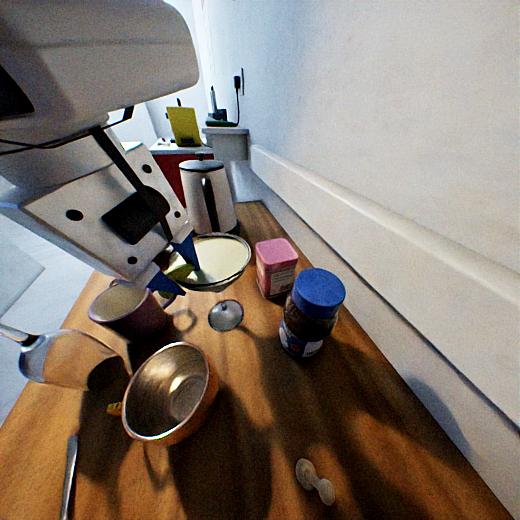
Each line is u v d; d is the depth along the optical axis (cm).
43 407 23.1
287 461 20.4
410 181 21.0
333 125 30.6
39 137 6.8
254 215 68.9
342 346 30.8
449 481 19.7
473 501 18.7
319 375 27.2
